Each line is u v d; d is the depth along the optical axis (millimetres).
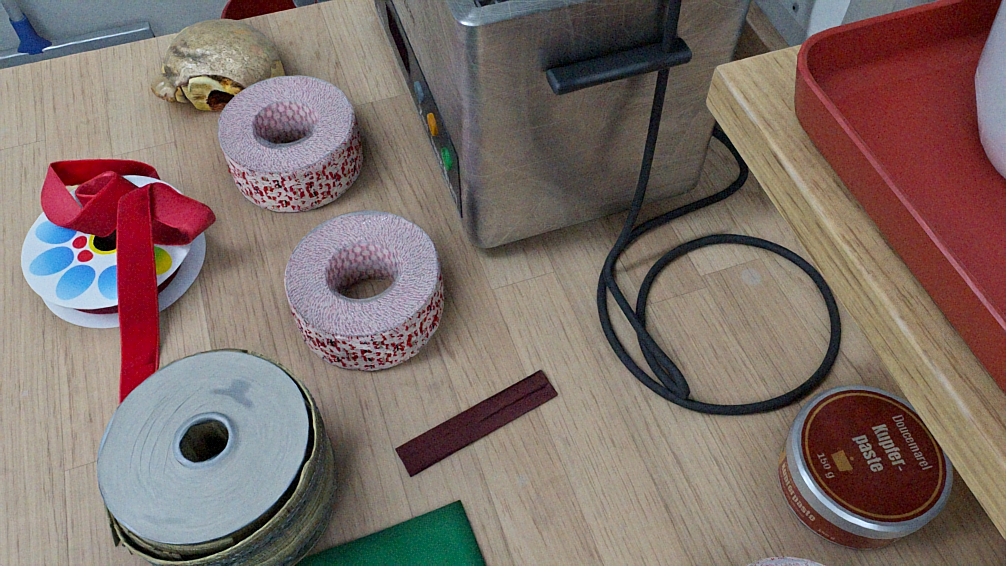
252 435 408
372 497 470
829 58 286
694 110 511
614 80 442
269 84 600
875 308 253
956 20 294
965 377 234
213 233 575
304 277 508
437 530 458
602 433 493
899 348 248
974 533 461
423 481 476
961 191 267
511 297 546
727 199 594
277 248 568
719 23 458
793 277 556
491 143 473
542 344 527
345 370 516
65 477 477
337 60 674
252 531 393
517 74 437
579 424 496
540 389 506
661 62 444
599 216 569
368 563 448
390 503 469
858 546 448
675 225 581
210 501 389
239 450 404
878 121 284
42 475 477
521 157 491
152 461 401
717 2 445
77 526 461
